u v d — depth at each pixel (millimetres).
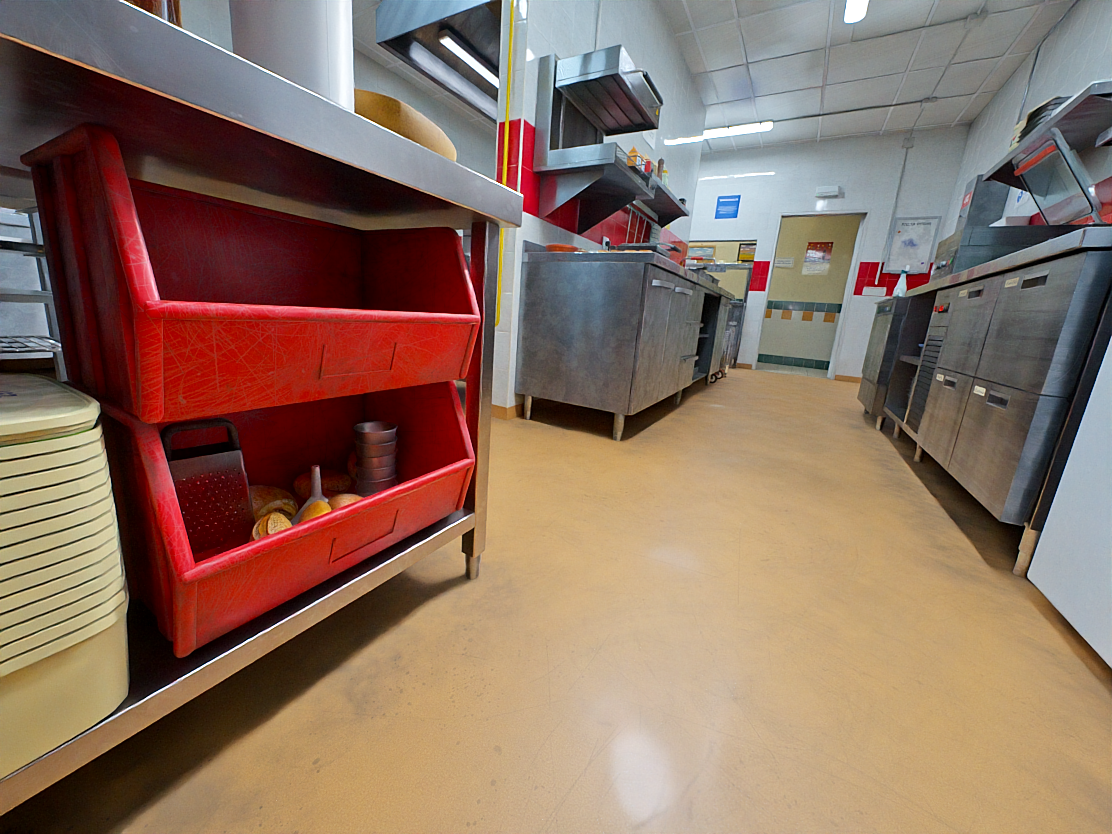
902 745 622
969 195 3306
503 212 742
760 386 4233
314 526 542
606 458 1762
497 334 2174
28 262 2067
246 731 570
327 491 808
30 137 482
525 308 2121
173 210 615
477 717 614
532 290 2085
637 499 1389
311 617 583
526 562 998
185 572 430
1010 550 1242
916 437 1848
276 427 792
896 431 2513
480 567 965
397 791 514
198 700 607
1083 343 959
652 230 3598
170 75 348
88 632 378
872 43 3286
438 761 551
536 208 2135
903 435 2596
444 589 882
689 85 3890
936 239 4659
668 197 3160
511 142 1969
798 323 6721
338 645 721
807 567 1069
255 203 762
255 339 459
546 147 1989
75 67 310
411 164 563
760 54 3527
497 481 1445
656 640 788
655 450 1919
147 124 413
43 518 344
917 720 665
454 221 784
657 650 764
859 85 3856
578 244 2578
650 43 2989
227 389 459
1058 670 791
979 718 677
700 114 4354
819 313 6558
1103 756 629
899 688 723
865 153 4862
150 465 425
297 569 558
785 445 2169
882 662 777
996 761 609
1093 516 845
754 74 3812
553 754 571
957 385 1508
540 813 503
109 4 313
